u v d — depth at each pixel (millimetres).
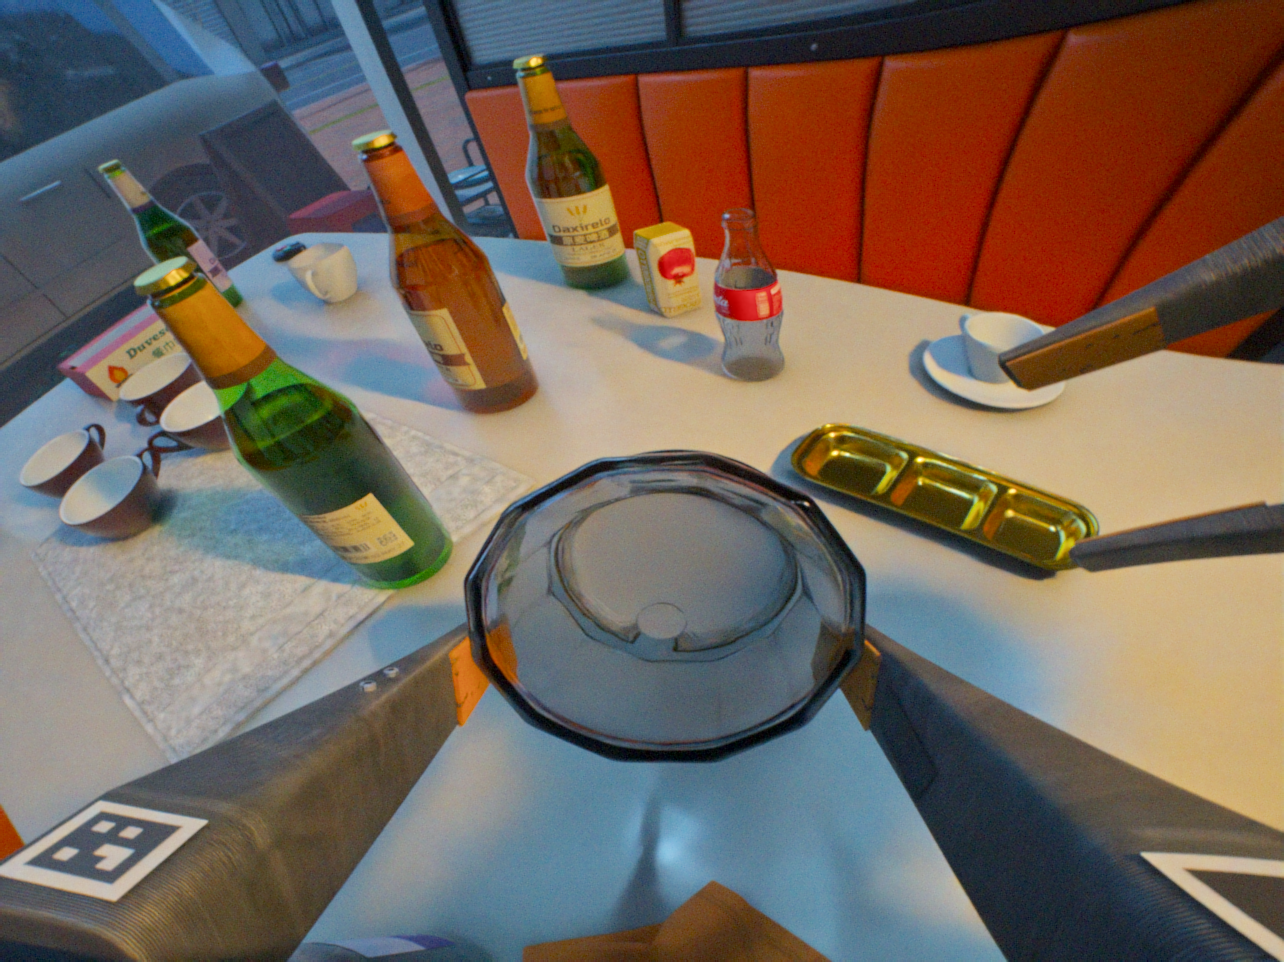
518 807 357
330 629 459
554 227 601
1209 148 619
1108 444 409
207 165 2600
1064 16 610
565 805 352
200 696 449
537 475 512
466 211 2783
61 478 607
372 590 473
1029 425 436
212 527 561
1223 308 107
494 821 354
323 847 78
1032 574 366
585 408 549
